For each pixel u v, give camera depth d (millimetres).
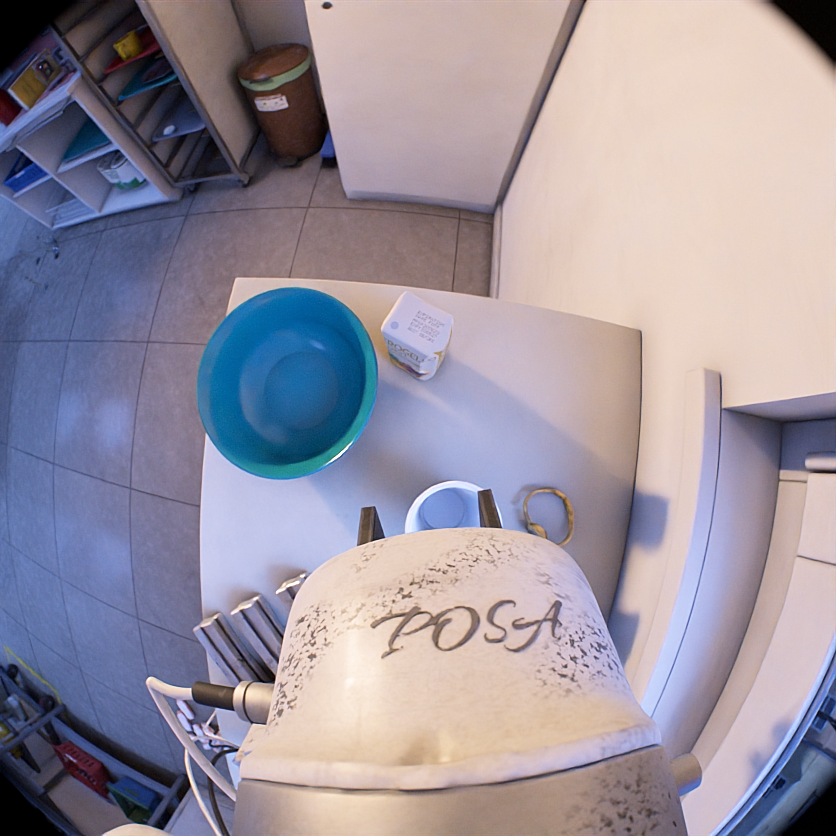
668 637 221
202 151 1275
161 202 1251
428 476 345
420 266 1283
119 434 1194
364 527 101
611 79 350
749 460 233
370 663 51
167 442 1205
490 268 1295
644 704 217
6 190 663
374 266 1276
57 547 1136
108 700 1086
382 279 1274
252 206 1273
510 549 71
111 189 1152
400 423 347
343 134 895
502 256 1169
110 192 1151
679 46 178
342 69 628
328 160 1241
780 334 168
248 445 302
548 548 76
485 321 356
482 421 351
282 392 337
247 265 1257
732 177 188
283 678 57
